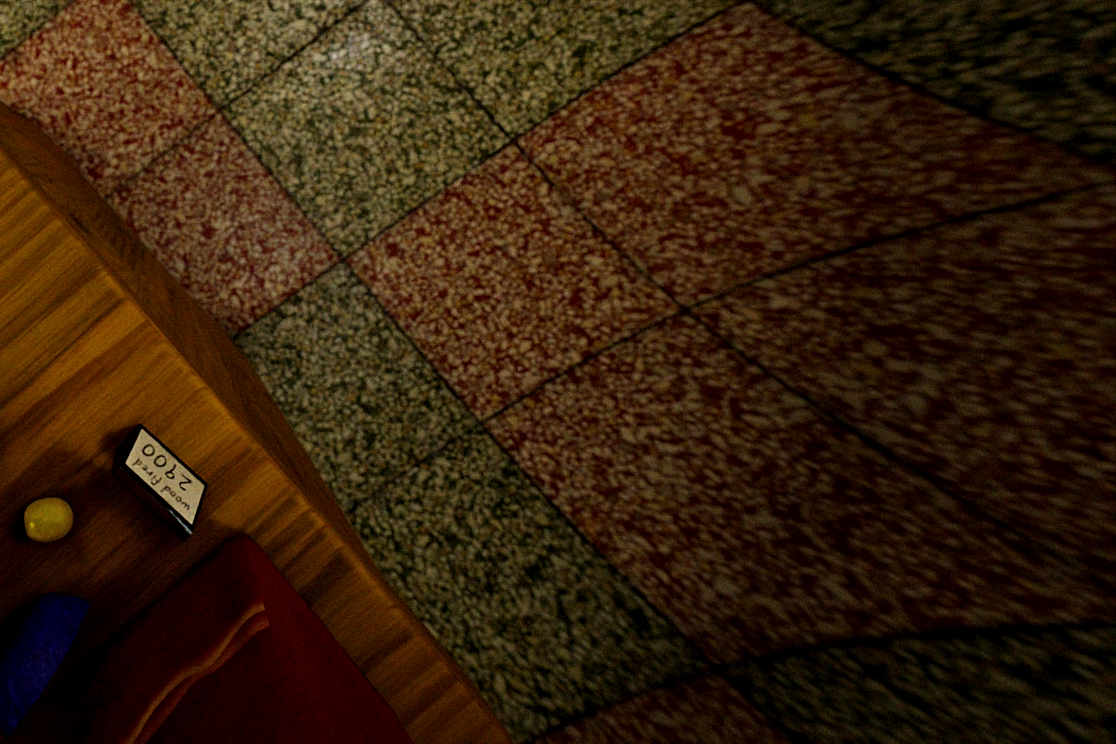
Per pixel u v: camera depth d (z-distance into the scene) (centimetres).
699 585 95.7
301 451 58.3
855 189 95.1
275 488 33.5
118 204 106.7
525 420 98.1
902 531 94.3
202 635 29.0
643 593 96.3
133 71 107.1
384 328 100.9
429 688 32.4
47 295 35.3
